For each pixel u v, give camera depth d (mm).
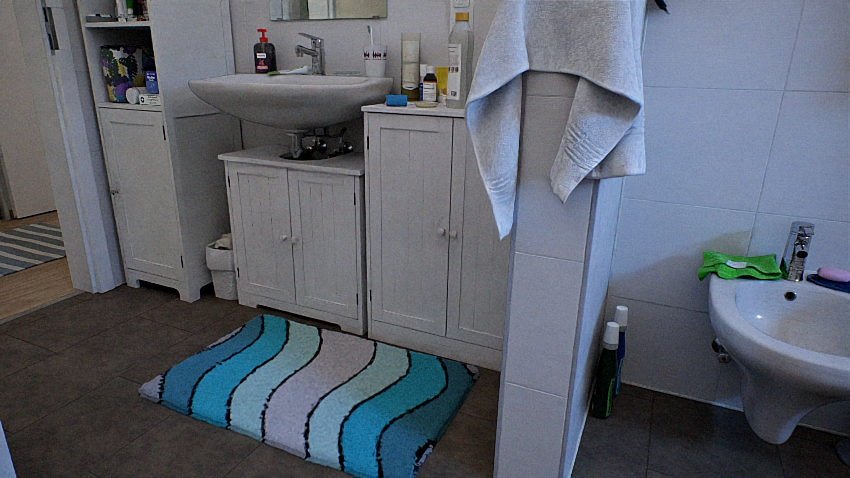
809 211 1306
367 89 1633
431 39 1781
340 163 1799
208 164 2112
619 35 807
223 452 1324
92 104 2063
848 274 1242
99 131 2105
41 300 2132
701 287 1464
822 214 1297
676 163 1403
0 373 1640
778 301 1280
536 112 958
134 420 1437
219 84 1627
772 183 1323
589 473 1273
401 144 1609
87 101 2044
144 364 1698
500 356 1667
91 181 2090
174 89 1918
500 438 1197
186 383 1572
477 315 1665
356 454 1296
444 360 1712
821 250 1319
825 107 1235
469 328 1691
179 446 1343
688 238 1442
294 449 1316
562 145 917
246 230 1998
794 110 1262
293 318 2012
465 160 1531
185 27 1921
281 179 1850
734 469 1291
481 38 1710
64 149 2005
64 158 2027
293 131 1818
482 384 1617
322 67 1902
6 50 2982
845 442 1372
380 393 1532
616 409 1509
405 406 1482
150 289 2246
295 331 1876
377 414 1440
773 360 980
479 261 1608
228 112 1757
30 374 1637
